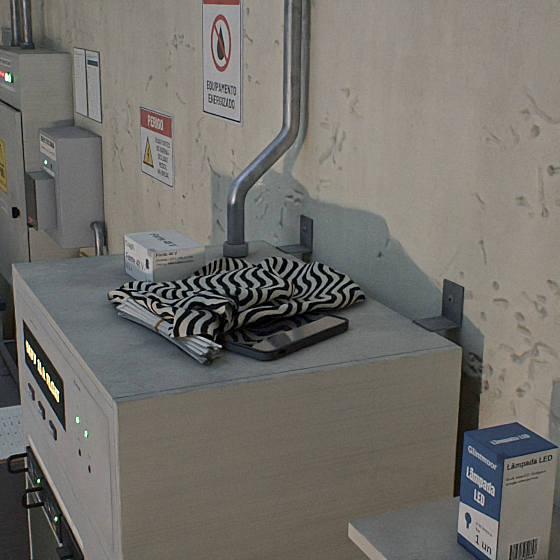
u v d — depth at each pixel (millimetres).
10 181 3014
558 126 986
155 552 1007
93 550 1115
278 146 1468
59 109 2868
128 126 2383
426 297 1242
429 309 1238
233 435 1011
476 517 938
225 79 1776
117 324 1175
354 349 1099
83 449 1106
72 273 1391
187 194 2038
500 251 1093
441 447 1131
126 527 986
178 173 2077
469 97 1116
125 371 1027
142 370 1031
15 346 2070
